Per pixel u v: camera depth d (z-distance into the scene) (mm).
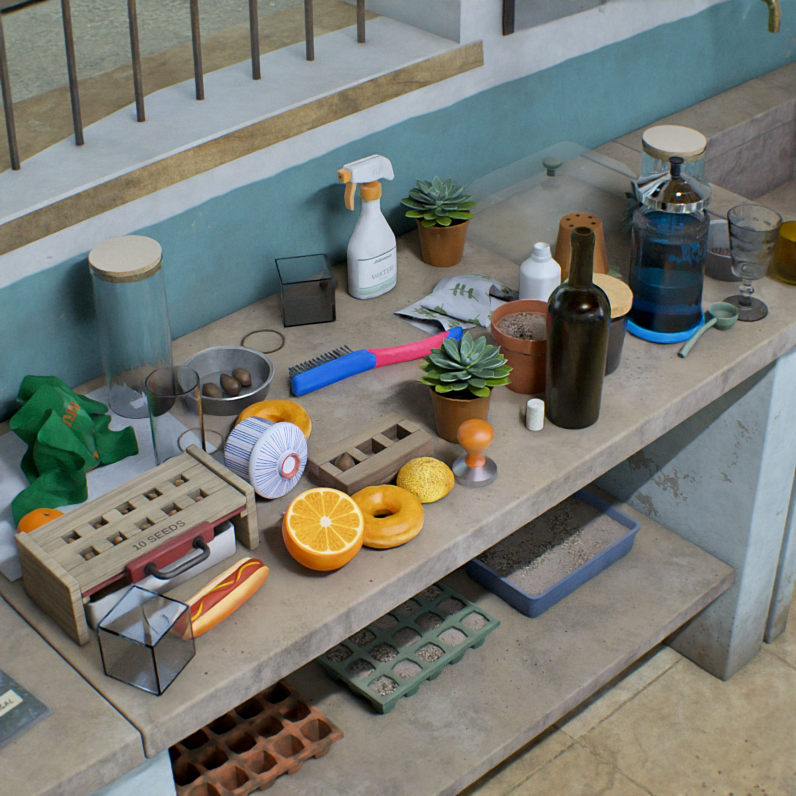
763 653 2895
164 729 1642
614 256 2464
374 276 2336
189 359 2162
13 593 1804
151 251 2009
